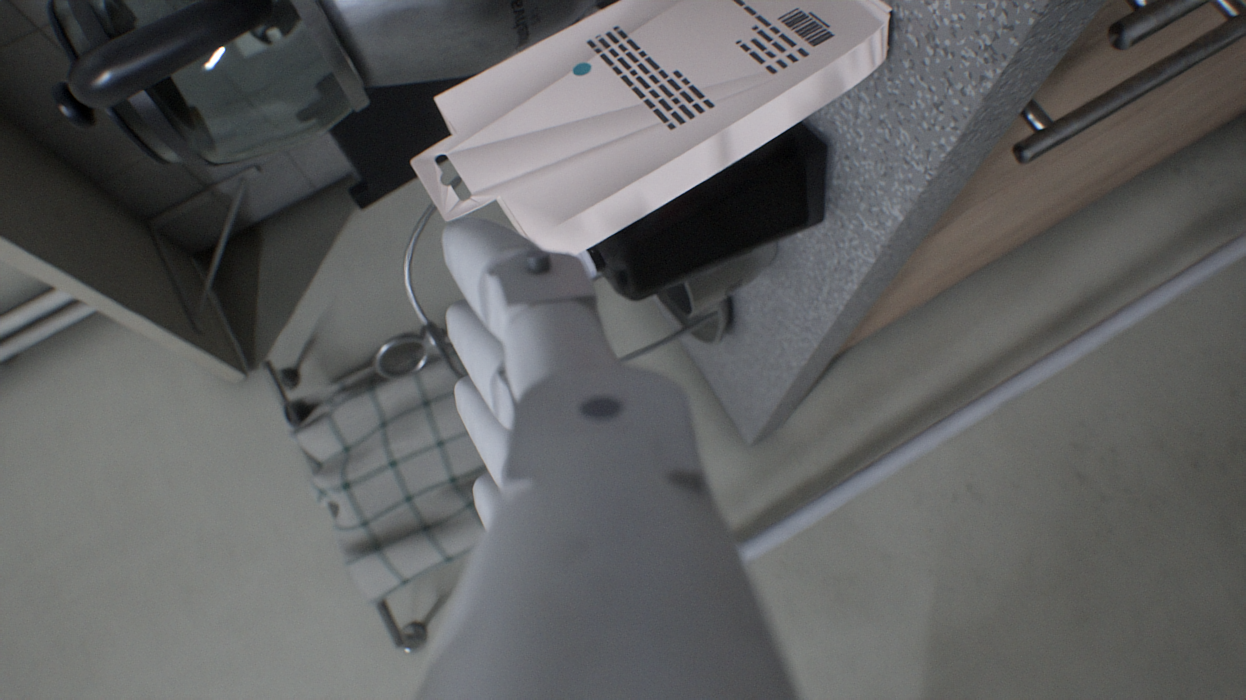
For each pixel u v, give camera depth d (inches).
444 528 35.85
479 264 4.60
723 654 2.04
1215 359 40.03
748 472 39.39
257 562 39.11
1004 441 39.31
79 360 42.42
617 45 13.75
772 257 22.45
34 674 38.06
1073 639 36.69
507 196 12.33
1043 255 41.92
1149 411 39.44
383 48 17.25
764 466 39.44
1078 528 38.04
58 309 41.89
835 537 38.36
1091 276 41.50
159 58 13.55
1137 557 37.57
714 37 13.34
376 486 36.23
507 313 3.95
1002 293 41.43
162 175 37.29
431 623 38.00
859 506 38.72
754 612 2.30
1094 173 34.34
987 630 36.94
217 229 42.44
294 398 41.36
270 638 38.10
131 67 13.47
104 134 33.71
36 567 39.47
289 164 41.12
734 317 29.88
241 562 39.14
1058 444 39.17
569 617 2.08
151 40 13.43
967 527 38.25
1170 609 36.88
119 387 41.91
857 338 39.07
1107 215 42.40
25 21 28.05
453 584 38.46
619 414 2.94
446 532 35.60
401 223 43.91
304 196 43.88
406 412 36.91
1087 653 36.50
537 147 12.78
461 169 12.87
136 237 36.81
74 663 38.13
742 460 39.56
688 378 40.83
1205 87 30.80
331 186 44.72
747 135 12.50
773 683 2.06
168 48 13.51
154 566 39.26
